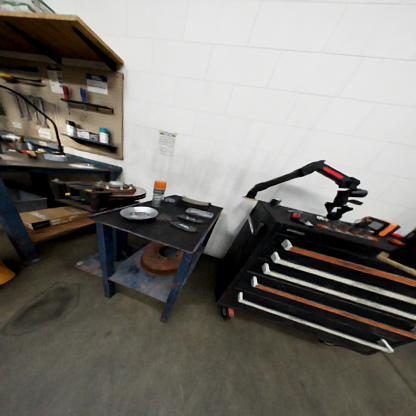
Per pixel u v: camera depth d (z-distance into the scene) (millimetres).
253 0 610
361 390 631
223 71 740
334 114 700
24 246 811
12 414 402
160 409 465
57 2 799
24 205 1056
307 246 475
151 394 490
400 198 778
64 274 843
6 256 871
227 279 738
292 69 670
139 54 804
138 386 500
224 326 762
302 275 536
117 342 601
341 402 579
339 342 669
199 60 746
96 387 478
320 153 784
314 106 707
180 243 442
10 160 686
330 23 583
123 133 1044
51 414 415
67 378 483
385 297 496
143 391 492
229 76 742
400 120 651
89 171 969
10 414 401
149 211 604
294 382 606
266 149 845
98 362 534
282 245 480
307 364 680
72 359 527
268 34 642
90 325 636
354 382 653
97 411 436
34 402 427
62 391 456
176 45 744
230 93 773
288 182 893
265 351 693
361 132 703
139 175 1172
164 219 590
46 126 1154
